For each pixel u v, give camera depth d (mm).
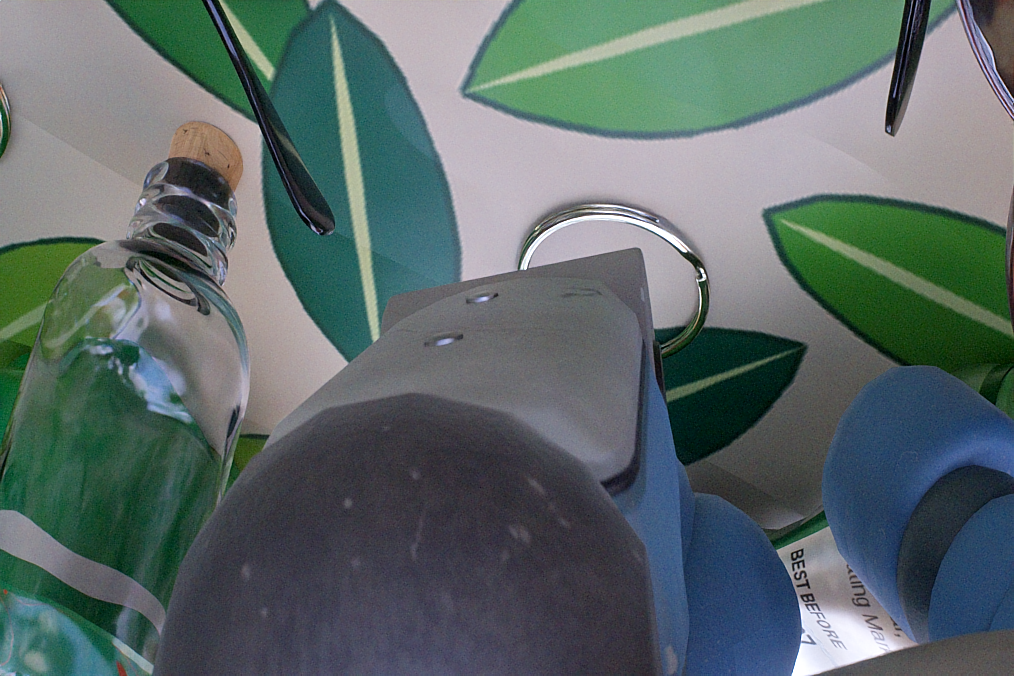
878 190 230
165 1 230
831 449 169
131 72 243
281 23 229
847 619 233
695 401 281
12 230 285
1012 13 179
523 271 107
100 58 242
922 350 256
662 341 269
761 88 219
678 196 241
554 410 61
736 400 278
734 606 140
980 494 141
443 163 246
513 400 61
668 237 245
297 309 285
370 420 53
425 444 51
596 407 63
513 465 51
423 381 63
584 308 83
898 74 170
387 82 234
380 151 247
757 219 241
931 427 152
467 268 265
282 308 285
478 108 235
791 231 241
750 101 222
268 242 271
